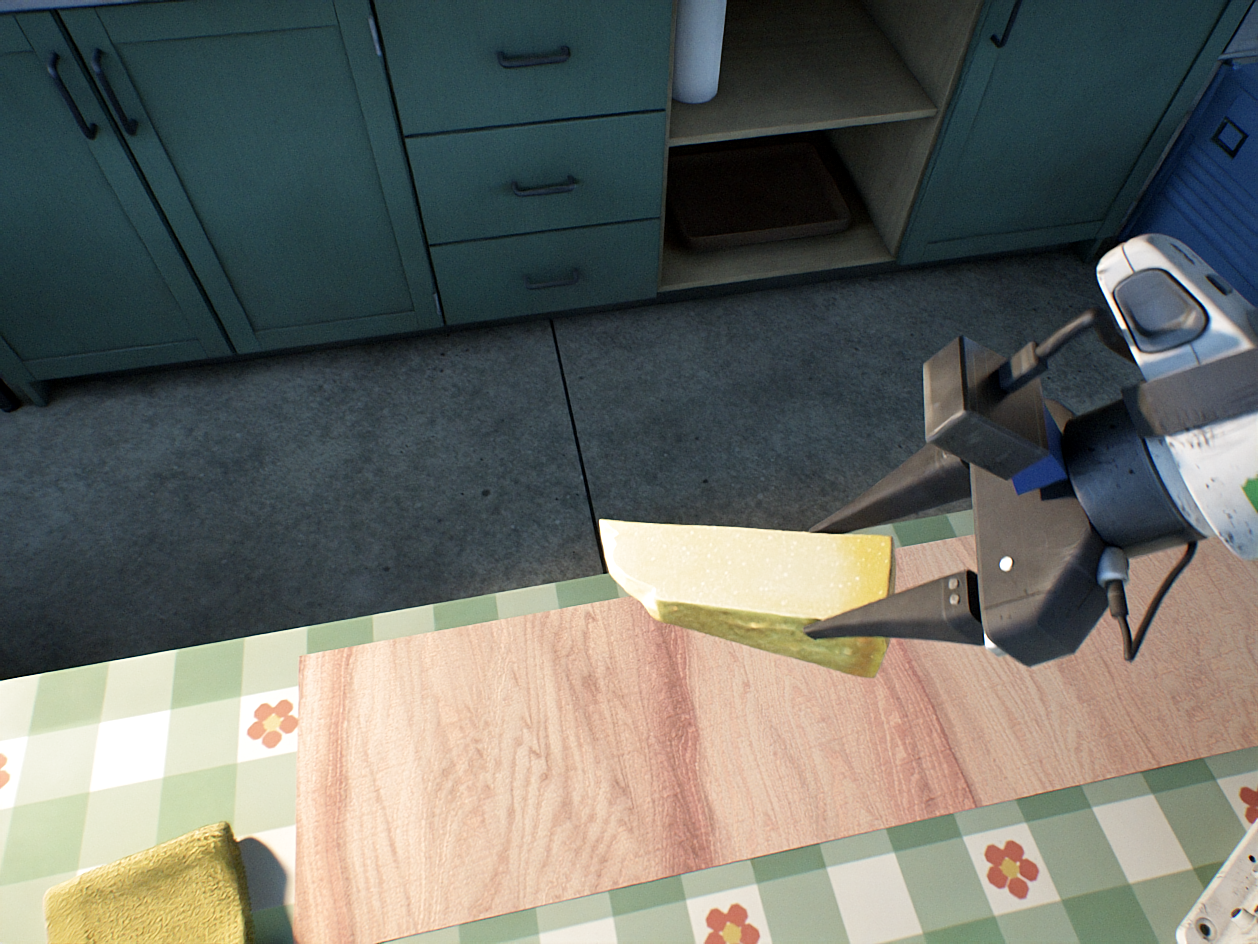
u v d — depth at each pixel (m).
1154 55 1.759
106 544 1.733
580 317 2.125
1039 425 0.331
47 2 1.260
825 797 0.742
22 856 0.706
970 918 0.691
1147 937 0.685
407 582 1.694
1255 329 0.302
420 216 1.730
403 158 1.593
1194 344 0.305
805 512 1.803
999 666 0.815
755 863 0.712
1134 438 0.330
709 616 0.483
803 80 1.848
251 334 1.853
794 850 0.718
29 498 1.793
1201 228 2.067
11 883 0.695
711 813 0.733
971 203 1.984
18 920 0.680
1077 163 1.953
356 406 1.950
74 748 0.757
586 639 0.824
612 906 0.691
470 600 0.846
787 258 2.087
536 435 1.910
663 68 1.557
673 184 2.191
